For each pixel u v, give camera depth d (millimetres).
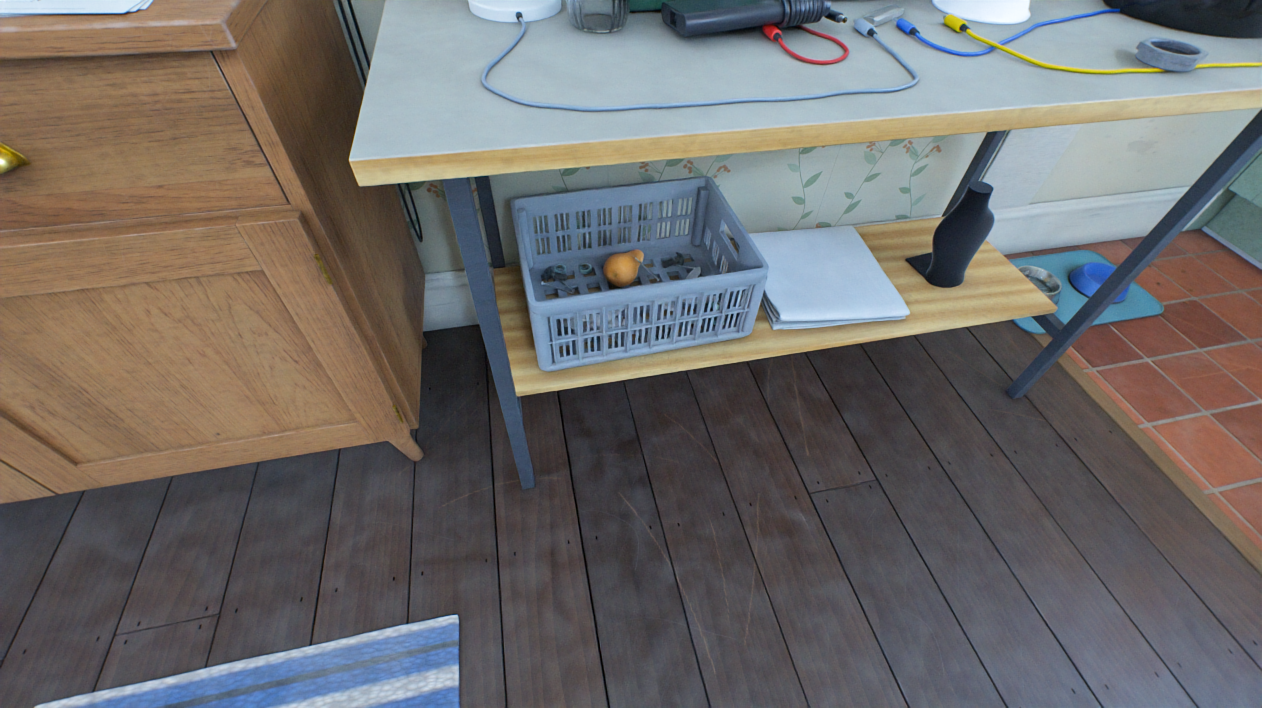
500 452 1089
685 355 990
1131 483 1088
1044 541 1002
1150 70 526
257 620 872
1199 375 1286
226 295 644
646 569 945
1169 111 510
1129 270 944
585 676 835
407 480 1042
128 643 845
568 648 860
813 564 961
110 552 935
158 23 430
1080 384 1254
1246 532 1027
